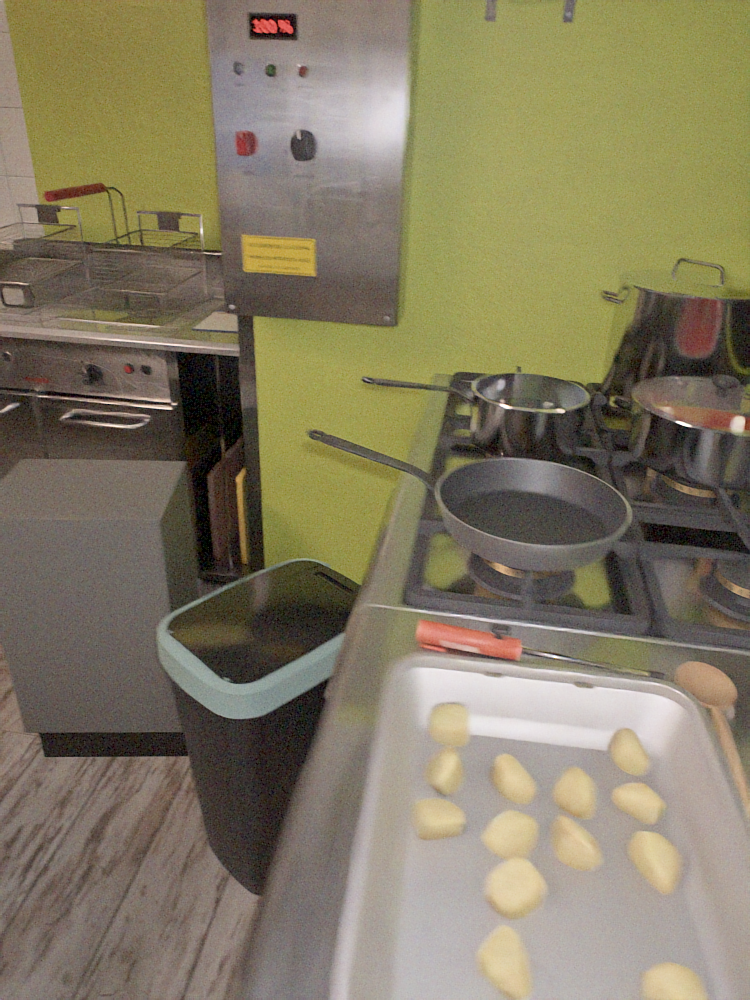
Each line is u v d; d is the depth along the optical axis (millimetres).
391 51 1234
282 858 538
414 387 1096
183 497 1658
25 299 2076
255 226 1411
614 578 930
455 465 1225
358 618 801
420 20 1314
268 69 1272
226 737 1190
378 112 1281
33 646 1565
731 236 1403
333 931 484
